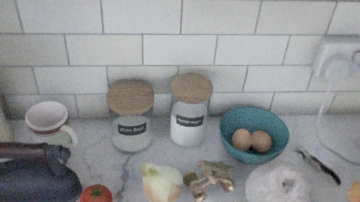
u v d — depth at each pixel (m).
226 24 0.764
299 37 0.799
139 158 0.826
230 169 0.767
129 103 0.757
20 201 0.688
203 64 0.825
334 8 0.763
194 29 0.766
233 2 0.733
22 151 0.652
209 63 0.825
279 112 0.941
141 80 0.840
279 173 0.679
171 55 0.803
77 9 0.716
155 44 0.781
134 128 0.777
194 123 0.796
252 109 0.875
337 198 0.776
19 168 0.688
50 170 0.700
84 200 0.692
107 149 0.840
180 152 0.845
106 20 0.737
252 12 0.751
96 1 0.709
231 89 0.879
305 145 0.882
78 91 0.846
